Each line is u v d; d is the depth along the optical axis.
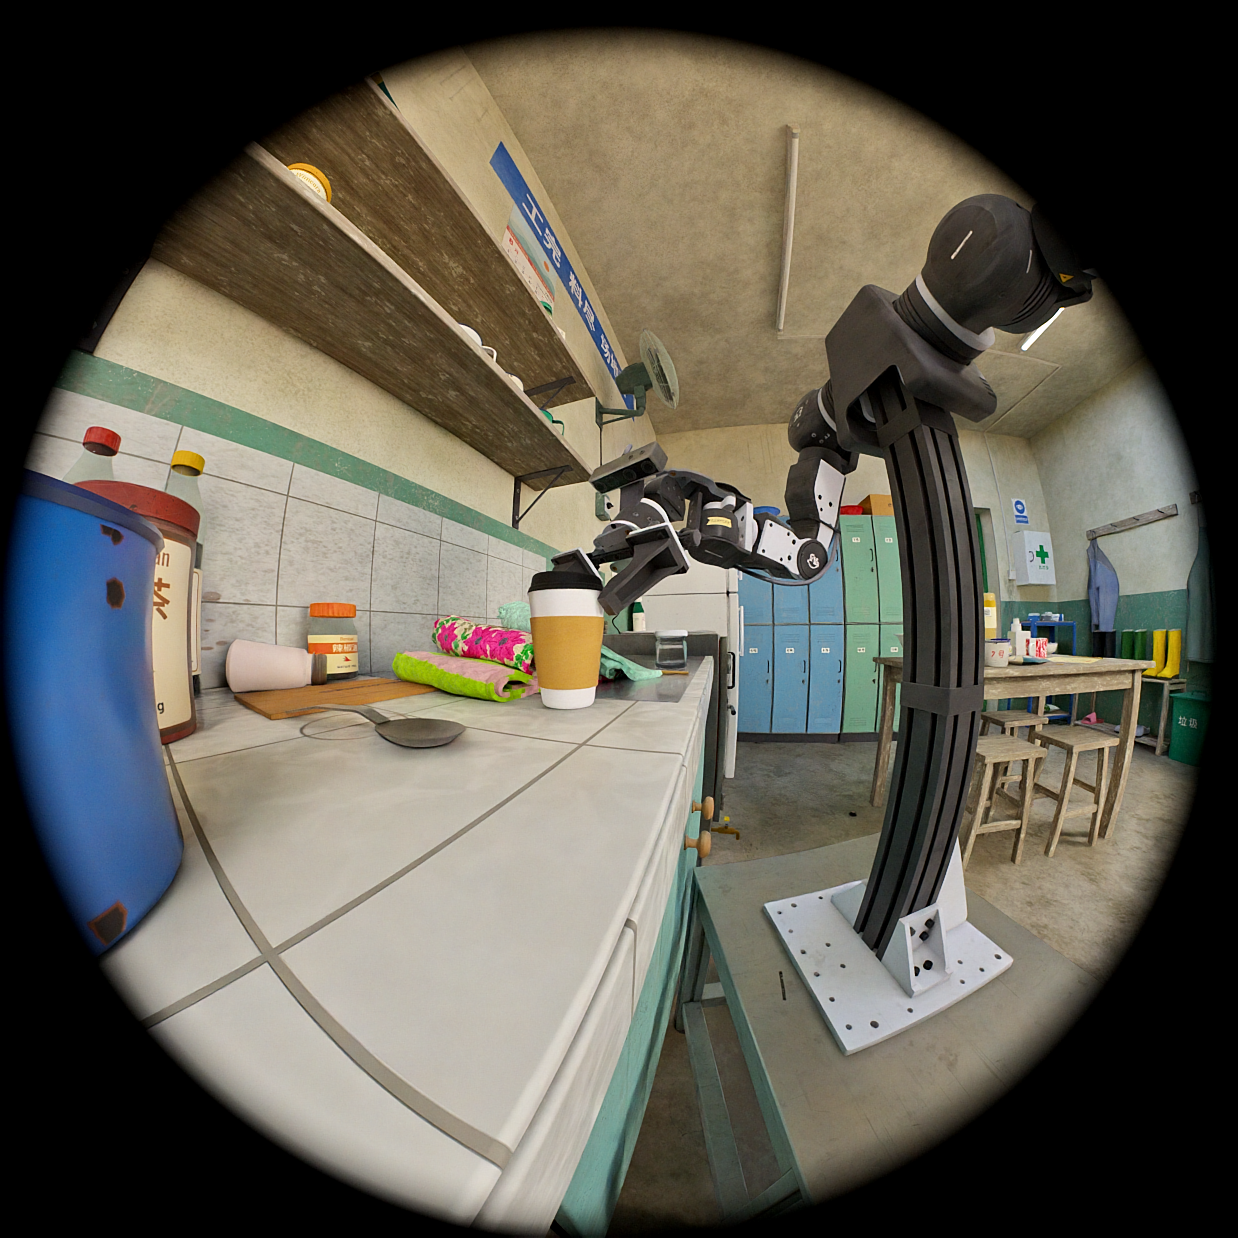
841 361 0.269
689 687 0.355
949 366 0.166
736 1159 0.135
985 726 1.050
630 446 0.359
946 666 0.217
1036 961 0.117
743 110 0.382
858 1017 0.160
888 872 0.246
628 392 1.418
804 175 0.590
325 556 0.377
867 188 0.547
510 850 0.078
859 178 0.518
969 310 0.120
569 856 0.077
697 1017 0.388
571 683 0.249
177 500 0.096
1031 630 1.655
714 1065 0.289
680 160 0.635
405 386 0.434
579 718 0.227
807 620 2.238
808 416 0.365
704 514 0.382
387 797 0.099
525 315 0.561
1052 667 0.572
